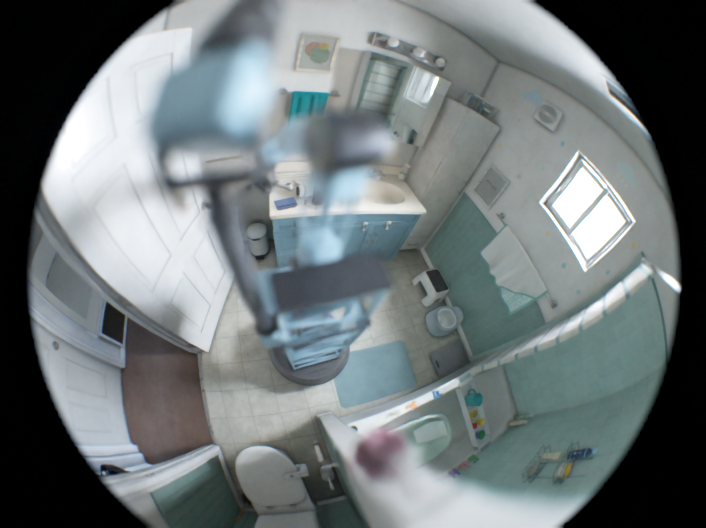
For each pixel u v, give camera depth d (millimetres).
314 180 332
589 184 617
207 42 71
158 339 1246
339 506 797
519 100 814
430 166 1517
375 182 1695
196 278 1119
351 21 545
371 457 252
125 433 539
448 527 77
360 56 806
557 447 439
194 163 787
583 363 681
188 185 185
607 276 556
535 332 1144
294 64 768
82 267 255
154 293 702
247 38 91
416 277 2200
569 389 744
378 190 1767
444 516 101
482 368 1195
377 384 1583
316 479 1025
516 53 424
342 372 1583
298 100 958
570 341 827
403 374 1673
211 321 1403
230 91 104
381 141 269
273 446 1116
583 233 784
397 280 2218
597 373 536
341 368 1380
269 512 549
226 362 1381
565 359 844
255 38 96
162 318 776
